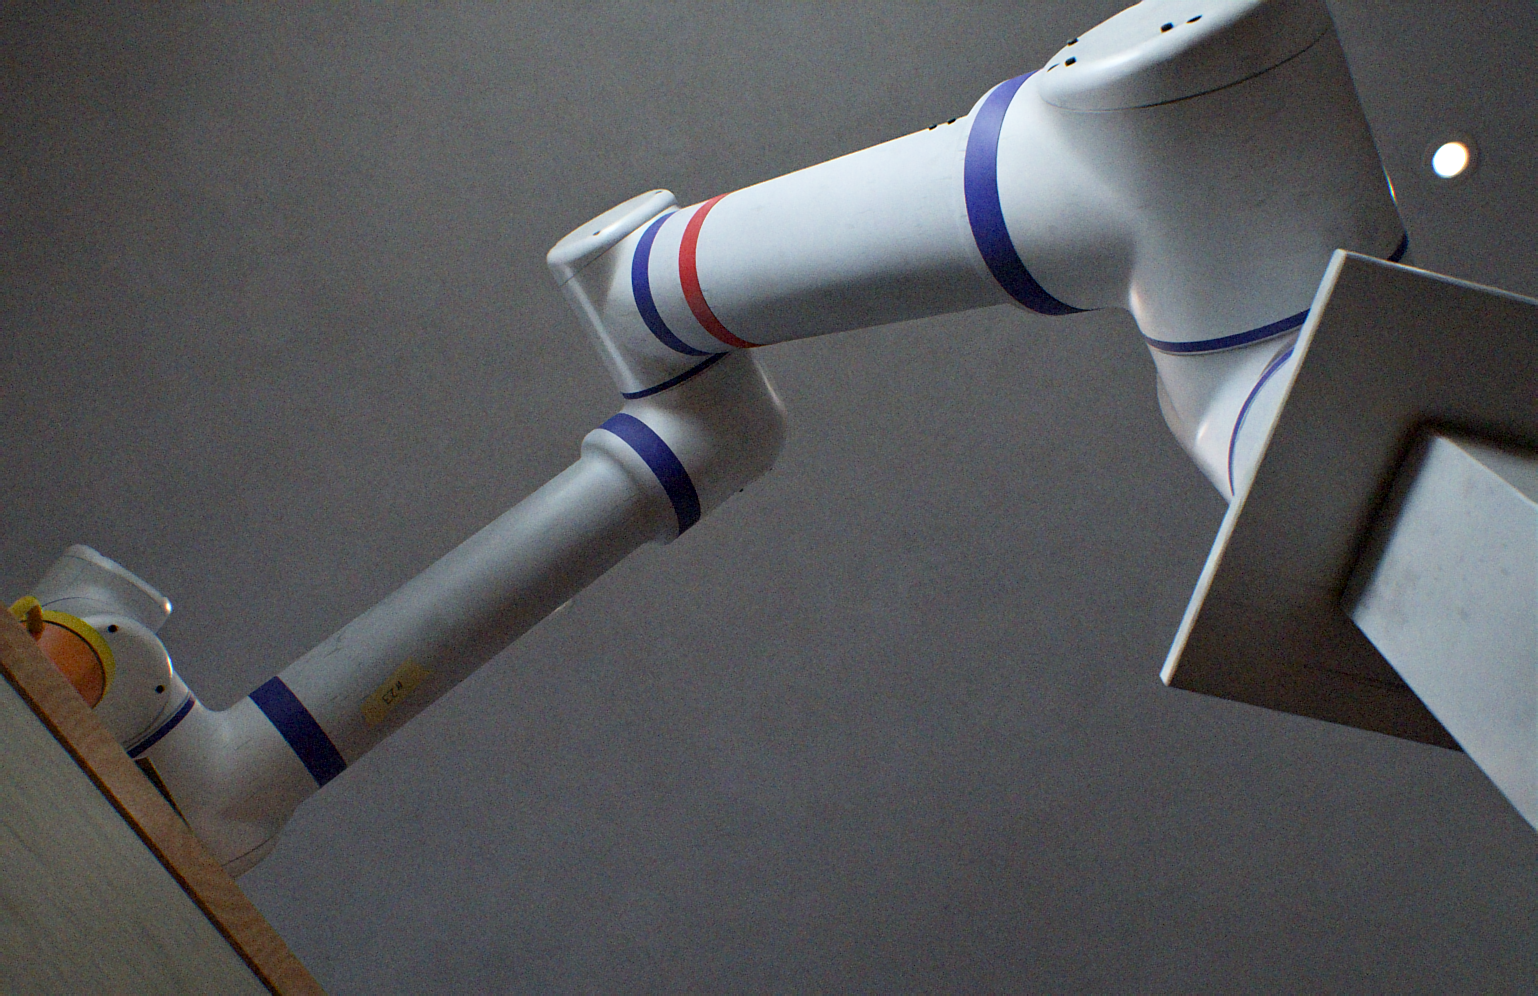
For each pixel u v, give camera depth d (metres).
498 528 1.217
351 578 2.429
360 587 2.436
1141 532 2.392
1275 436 0.655
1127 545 2.401
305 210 2.184
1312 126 0.732
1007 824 2.622
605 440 1.255
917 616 2.455
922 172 0.913
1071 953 2.738
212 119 2.131
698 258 1.113
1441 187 2.166
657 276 1.162
